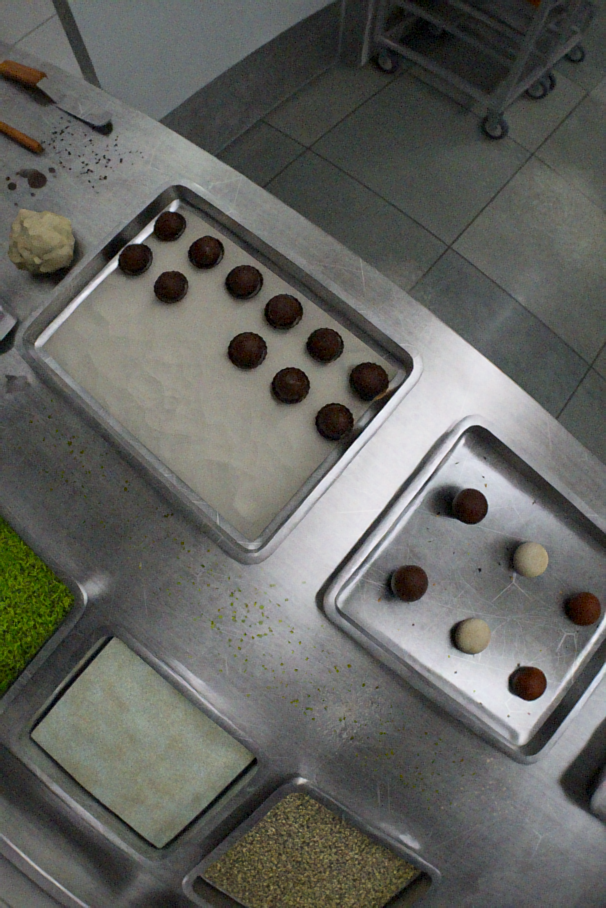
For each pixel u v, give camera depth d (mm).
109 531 447
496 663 424
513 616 431
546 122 1516
